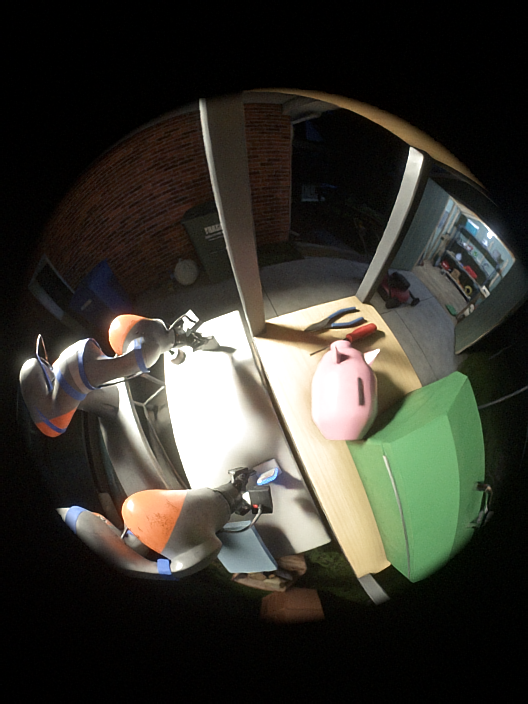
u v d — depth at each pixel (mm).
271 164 1058
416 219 1154
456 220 1167
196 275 1946
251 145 717
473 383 1195
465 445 74
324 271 2026
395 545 85
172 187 910
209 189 1172
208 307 1770
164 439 1147
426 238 1429
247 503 252
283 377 315
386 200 3050
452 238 1744
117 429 513
